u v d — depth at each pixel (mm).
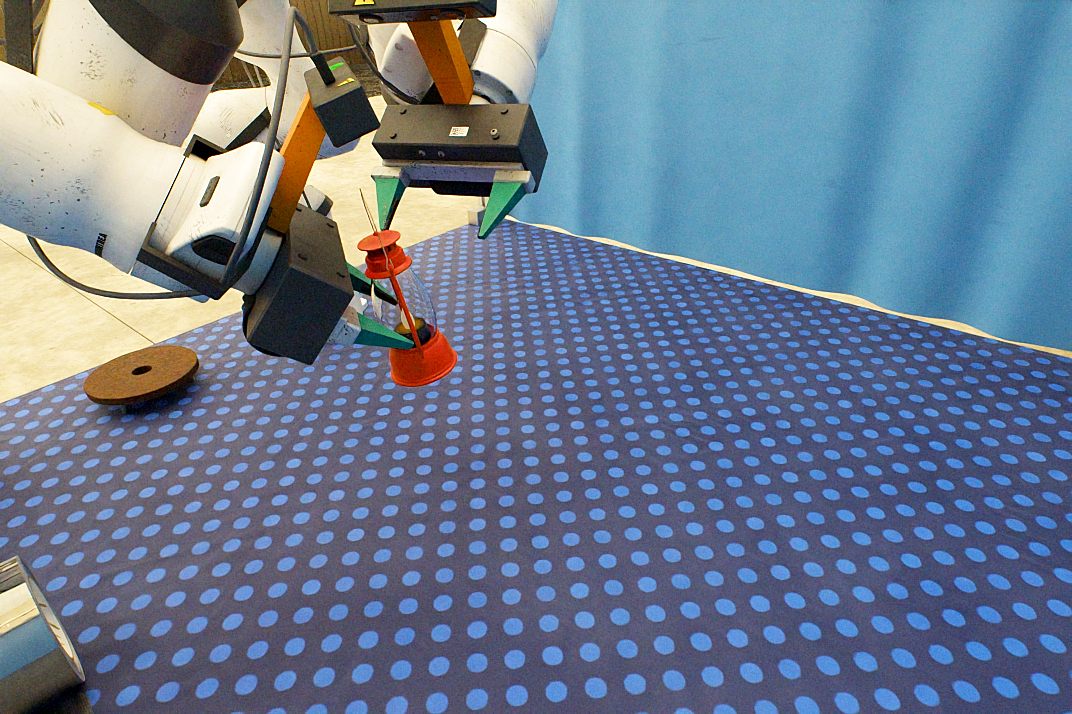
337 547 678
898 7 920
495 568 645
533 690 533
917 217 1005
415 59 539
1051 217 893
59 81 394
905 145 989
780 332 1038
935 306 1047
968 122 913
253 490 761
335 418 882
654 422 844
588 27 1237
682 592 611
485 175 541
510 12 565
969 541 650
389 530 696
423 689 538
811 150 1070
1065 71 835
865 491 717
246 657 570
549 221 1527
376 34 605
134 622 607
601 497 727
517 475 765
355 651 571
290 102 916
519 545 670
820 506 700
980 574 614
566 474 763
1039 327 958
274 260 430
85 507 748
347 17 477
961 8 874
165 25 379
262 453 822
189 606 620
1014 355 949
